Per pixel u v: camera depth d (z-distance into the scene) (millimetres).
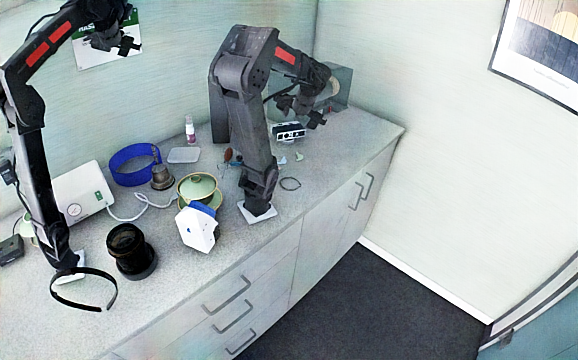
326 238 1023
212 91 780
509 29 629
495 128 833
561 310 567
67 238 417
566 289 605
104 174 735
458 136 968
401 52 992
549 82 596
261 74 398
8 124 290
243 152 542
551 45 536
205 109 1000
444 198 1128
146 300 442
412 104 1065
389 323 1220
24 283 391
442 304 1291
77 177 581
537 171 750
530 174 777
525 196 820
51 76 512
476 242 1070
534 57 604
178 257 535
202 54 864
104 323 382
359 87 1220
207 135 955
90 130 681
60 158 632
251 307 704
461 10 732
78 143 665
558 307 596
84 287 432
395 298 1345
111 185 697
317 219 833
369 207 1366
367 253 1609
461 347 1055
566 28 466
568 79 534
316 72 569
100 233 554
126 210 627
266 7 951
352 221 1218
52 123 571
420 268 1396
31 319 334
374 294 1370
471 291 1174
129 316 407
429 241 1282
